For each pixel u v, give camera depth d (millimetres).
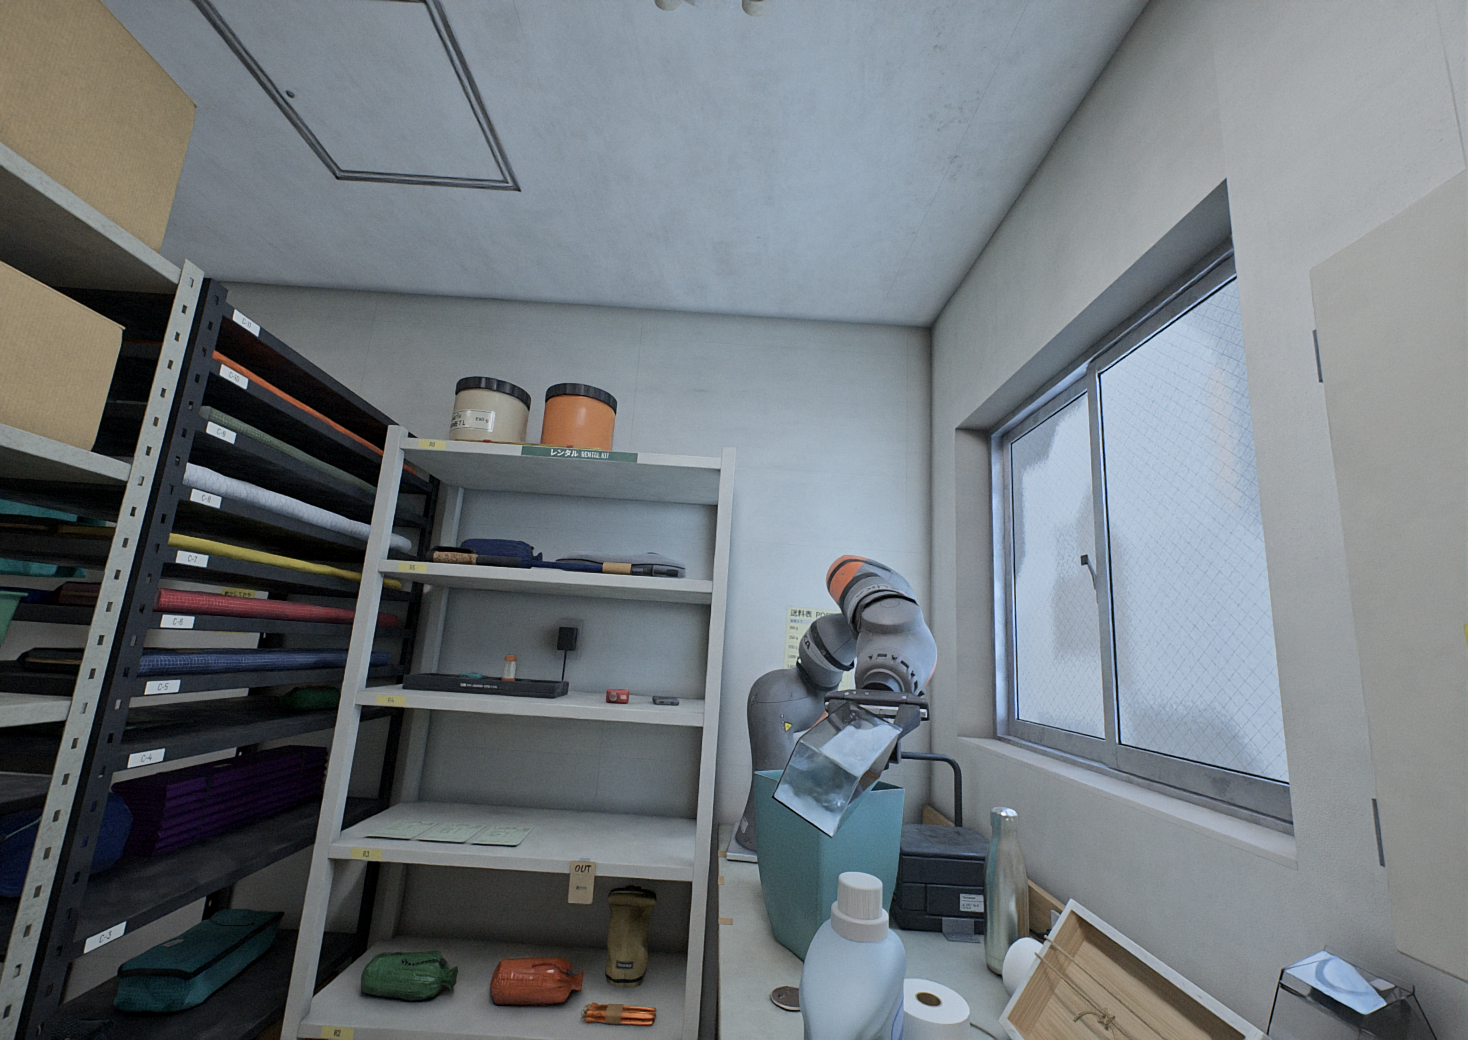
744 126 1300
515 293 1991
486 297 2026
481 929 1676
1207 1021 625
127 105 913
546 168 1452
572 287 1936
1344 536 498
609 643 1825
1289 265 717
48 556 1005
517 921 1681
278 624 1243
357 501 1523
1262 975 693
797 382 1989
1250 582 869
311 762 1649
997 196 1448
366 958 1530
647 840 1501
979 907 1120
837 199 1490
